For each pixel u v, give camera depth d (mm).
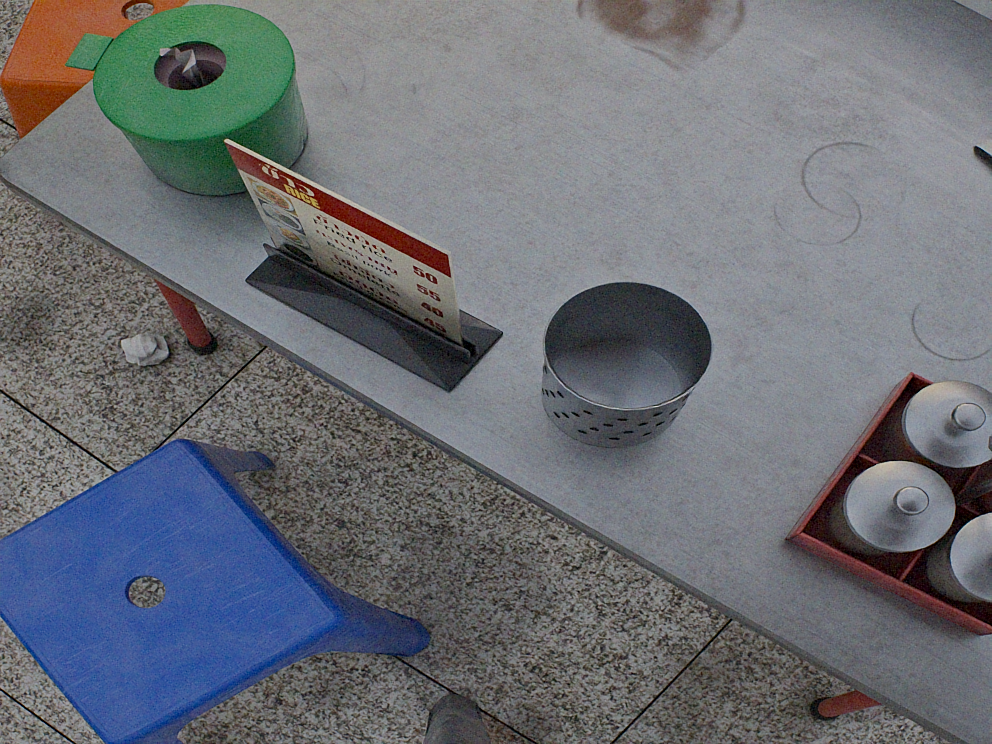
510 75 974
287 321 908
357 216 715
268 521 1113
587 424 818
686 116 961
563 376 889
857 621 834
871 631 831
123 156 955
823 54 980
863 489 778
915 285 913
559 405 819
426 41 986
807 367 893
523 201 938
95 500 1089
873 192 939
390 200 939
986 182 942
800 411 883
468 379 893
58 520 1083
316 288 910
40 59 1243
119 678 1039
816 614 836
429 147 954
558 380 758
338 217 737
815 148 951
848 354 896
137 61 847
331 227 766
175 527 1083
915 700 815
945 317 905
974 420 769
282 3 1001
